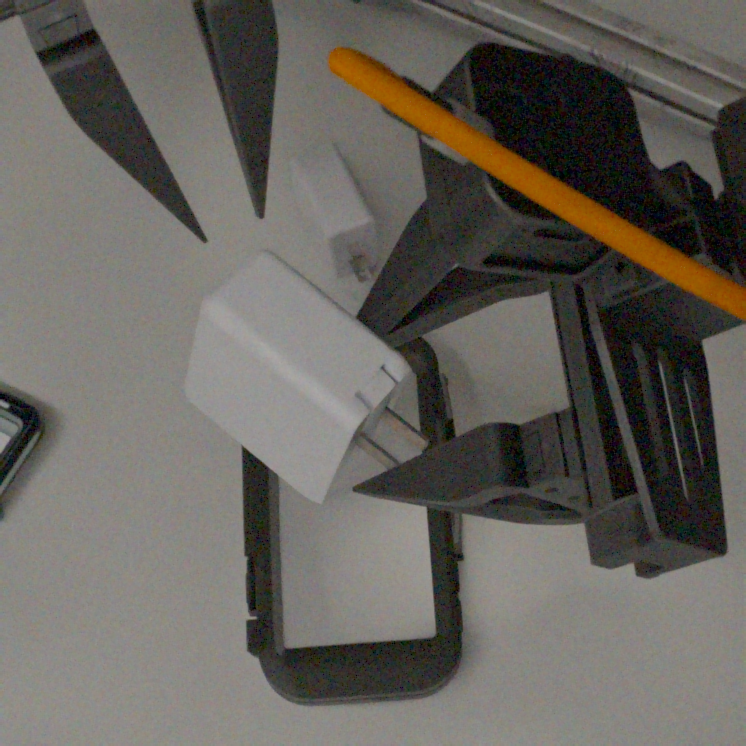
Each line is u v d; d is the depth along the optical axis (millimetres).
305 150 707
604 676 593
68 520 628
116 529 625
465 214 314
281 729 587
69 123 719
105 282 678
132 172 430
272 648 580
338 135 710
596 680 592
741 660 594
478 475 403
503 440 401
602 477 388
